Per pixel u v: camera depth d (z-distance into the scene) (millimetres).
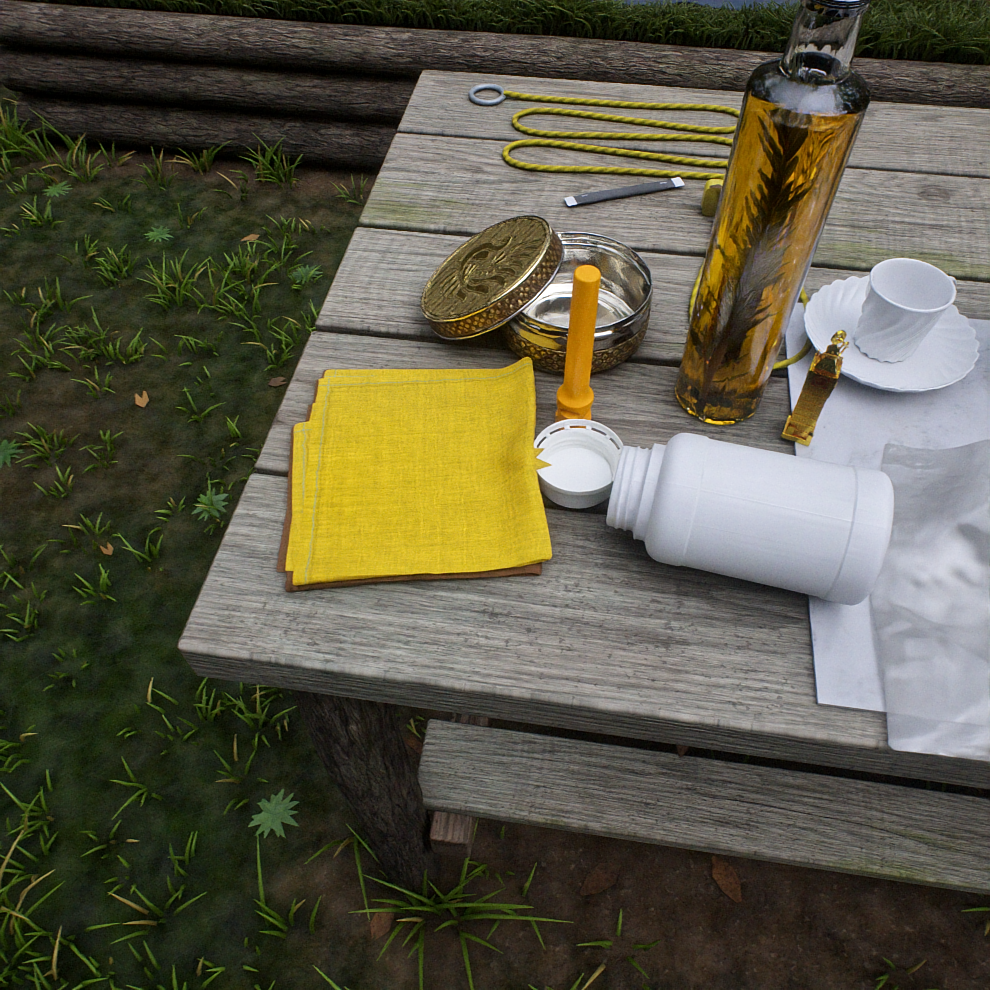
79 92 2001
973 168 762
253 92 1928
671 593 488
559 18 1773
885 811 874
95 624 1298
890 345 575
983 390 584
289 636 471
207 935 1033
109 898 1059
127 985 973
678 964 1015
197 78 1926
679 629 473
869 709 441
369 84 1894
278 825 1112
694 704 446
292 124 1995
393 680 458
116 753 1173
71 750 1176
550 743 918
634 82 1781
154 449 1519
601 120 814
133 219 1951
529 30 1801
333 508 515
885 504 427
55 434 1514
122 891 1064
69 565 1365
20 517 1425
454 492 523
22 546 1388
